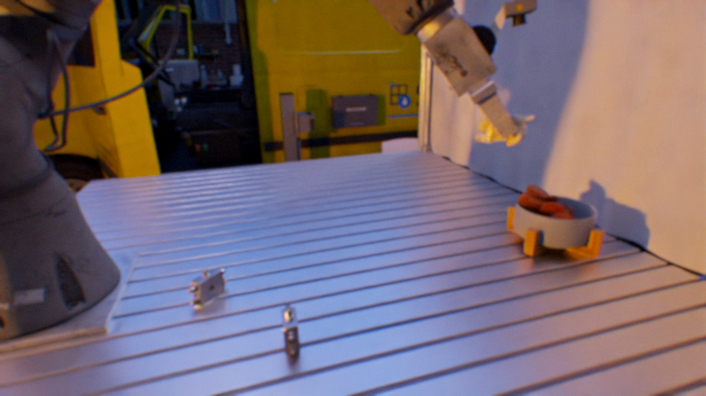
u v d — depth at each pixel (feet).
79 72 7.041
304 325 2.045
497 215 3.352
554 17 3.269
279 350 1.891
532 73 3.574
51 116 2.062
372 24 9.215
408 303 2.204
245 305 2.220
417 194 3.887
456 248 2.806
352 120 9.340
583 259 2.628
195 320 2.112
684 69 2.411
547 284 2.357
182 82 15.172
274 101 8.975
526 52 3.600
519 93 3.741
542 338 1.920
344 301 2.234
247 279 2.476
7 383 1.742
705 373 1.707
